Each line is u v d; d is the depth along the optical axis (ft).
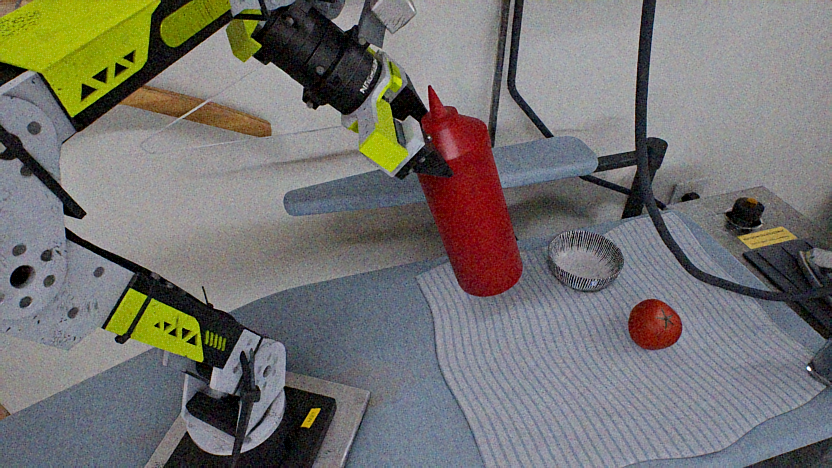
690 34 3.083
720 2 3.004
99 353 3.312
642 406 2.056
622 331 2.334
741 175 4.046
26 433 1.974
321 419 1.916
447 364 2.198
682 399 2.079
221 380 1.436
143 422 2.008
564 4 2.735
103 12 0.893
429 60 2.715
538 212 3.656
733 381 2.142
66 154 2.485
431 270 2.619
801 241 3.032
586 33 2.880
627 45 3.005
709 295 2.497
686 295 2.497
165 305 1.142
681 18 2.996
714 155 3.811
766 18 3.170
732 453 1.918
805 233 3.110
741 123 3.682
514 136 3.181
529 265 2.648
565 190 3.597
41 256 0.859
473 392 2.101
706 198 3.368
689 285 2.546
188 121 2.553
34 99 0.792
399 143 1.370
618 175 3.654
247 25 1.287
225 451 1.596
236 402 1.680
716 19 3.069
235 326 1.404
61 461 1.893
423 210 3.342
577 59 2.968
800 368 2.182
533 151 2.814
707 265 2.647
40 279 0.867
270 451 1.699
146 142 2.559
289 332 2.333
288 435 1.796
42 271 0.866
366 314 2.411
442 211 1.730
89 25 0.864
